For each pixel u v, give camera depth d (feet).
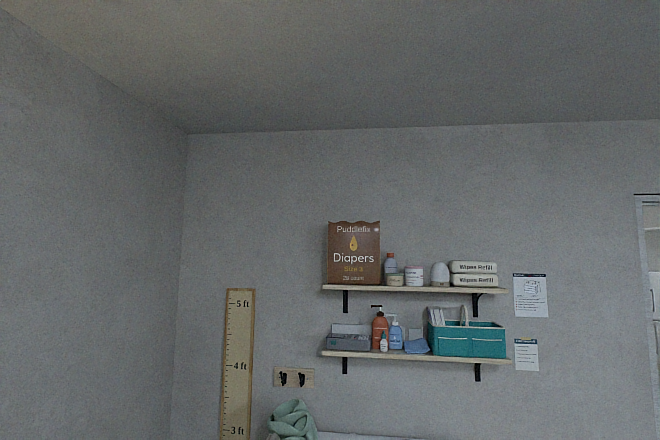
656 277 13.577
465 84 4.445
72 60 3.923
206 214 6.166
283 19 3.276
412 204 5.746
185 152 6.297
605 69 4.056
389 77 4.298
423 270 5.598
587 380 5.126
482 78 4.292
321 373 5.600
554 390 5.164
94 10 3.189
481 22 3.282
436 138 5.829
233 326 5.809
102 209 4.356
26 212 3.398
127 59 3.979
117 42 3.664
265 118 5.616
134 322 4.939
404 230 5.711
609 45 3.605
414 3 3.049
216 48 3.746
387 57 3.872
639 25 3.295
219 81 4.451
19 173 3.331
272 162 6.132
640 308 5.155
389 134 5.935
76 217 3.973
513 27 3.346
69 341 3.878
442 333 4.920
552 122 5.625
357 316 5.638
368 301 5.645
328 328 5.671
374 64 4.015
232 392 5.681
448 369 5.376
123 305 4.721
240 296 5.855
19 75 3.333
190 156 6.339
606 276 5.262
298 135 6.133
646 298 5.161
